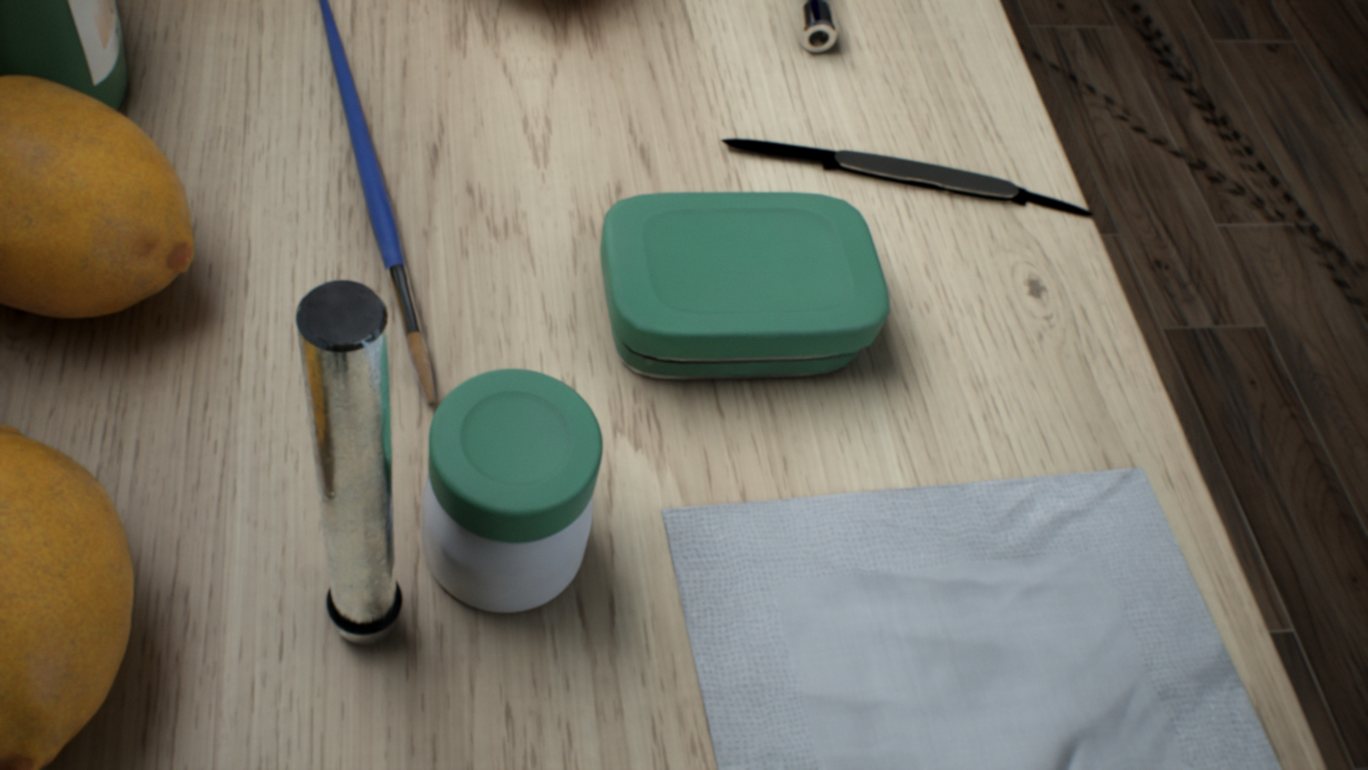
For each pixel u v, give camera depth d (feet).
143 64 1.648
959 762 1.242
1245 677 1.330
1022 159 1.727
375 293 0.855
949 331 1.546
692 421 1.433
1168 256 5.793
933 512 1.398
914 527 1.384
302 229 1.526
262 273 1.483
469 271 1.518
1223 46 6.681
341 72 1.651
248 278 1.477
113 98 1.564
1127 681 1.310
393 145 1.617
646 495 1.374
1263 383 5.438
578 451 1.150
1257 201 6.052
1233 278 5.761
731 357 1.414
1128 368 1.544
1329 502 5.129
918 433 1.457
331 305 0.846
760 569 1.336
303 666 1.228
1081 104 6.307
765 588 1.324
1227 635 1.355
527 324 1.484
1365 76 6.669
